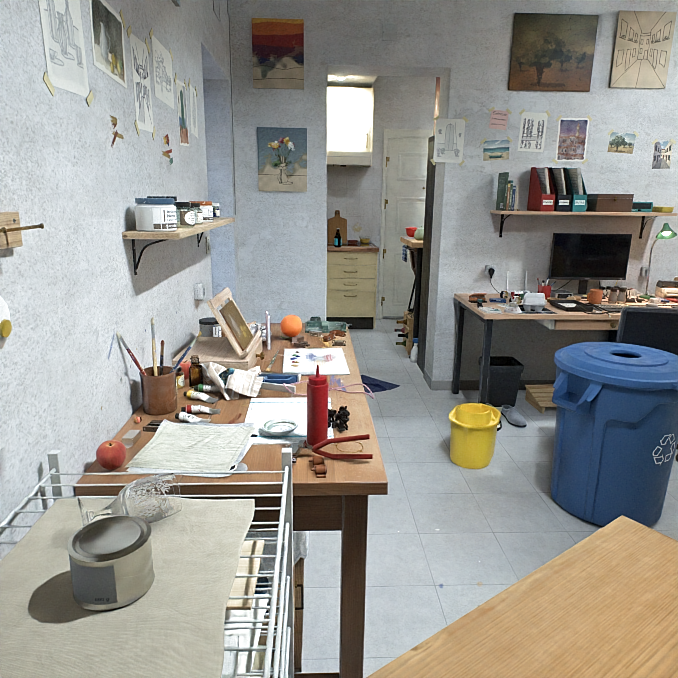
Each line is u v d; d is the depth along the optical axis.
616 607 0.888
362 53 3.581
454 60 3.615
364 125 5.735
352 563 1.337
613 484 2.387
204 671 0.608
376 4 3.513
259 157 3.699
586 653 0.798
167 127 1.995
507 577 2.132
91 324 1.314
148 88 1.761
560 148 3.781
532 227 3.911
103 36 1.384
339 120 5.713
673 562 1.000
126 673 0.604
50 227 1.109
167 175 1.996
